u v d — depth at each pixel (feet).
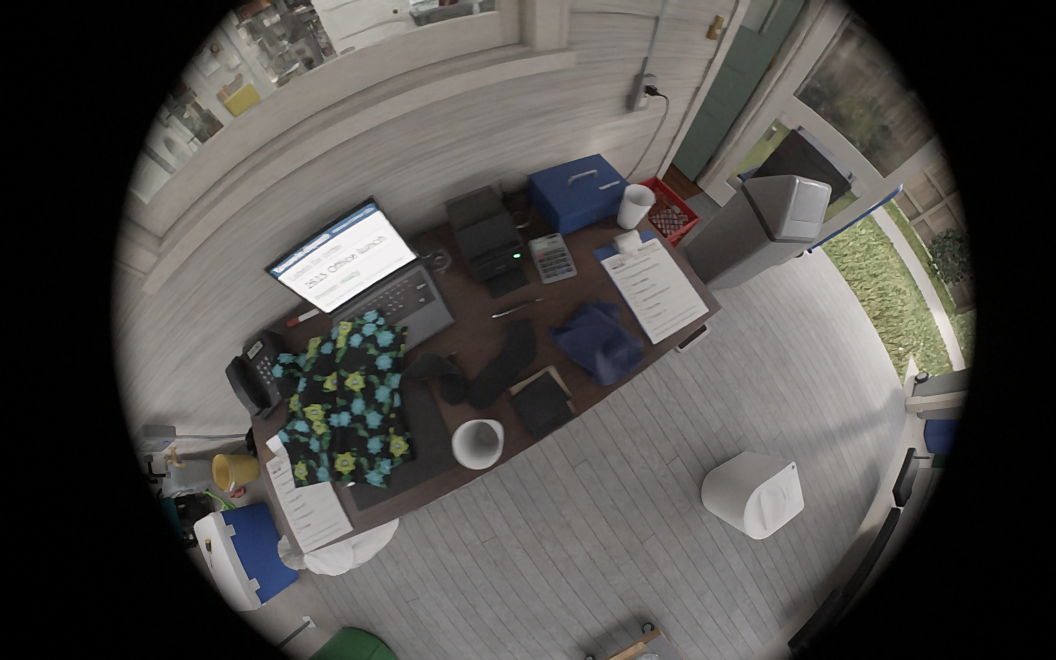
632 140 2.668
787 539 2.901
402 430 1.571
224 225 1.001
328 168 1.255
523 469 3.575
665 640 2.081
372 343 1.746
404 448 1.531
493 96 1.485
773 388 4.032
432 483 1.493
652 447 3.707
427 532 3.132
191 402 1.633
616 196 2.077
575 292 2.038
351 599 2.471
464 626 2.510
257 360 1.550
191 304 1.092
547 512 3.337
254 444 1.967
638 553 3.066
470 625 2.526
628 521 3.275
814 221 2.649
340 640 1.806
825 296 4.844
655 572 2.922
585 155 2.527
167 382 1.223
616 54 1.541
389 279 1.976
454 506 3.320
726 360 4.245
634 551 3.082
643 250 2.195
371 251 1.710
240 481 2.640
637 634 2.453
